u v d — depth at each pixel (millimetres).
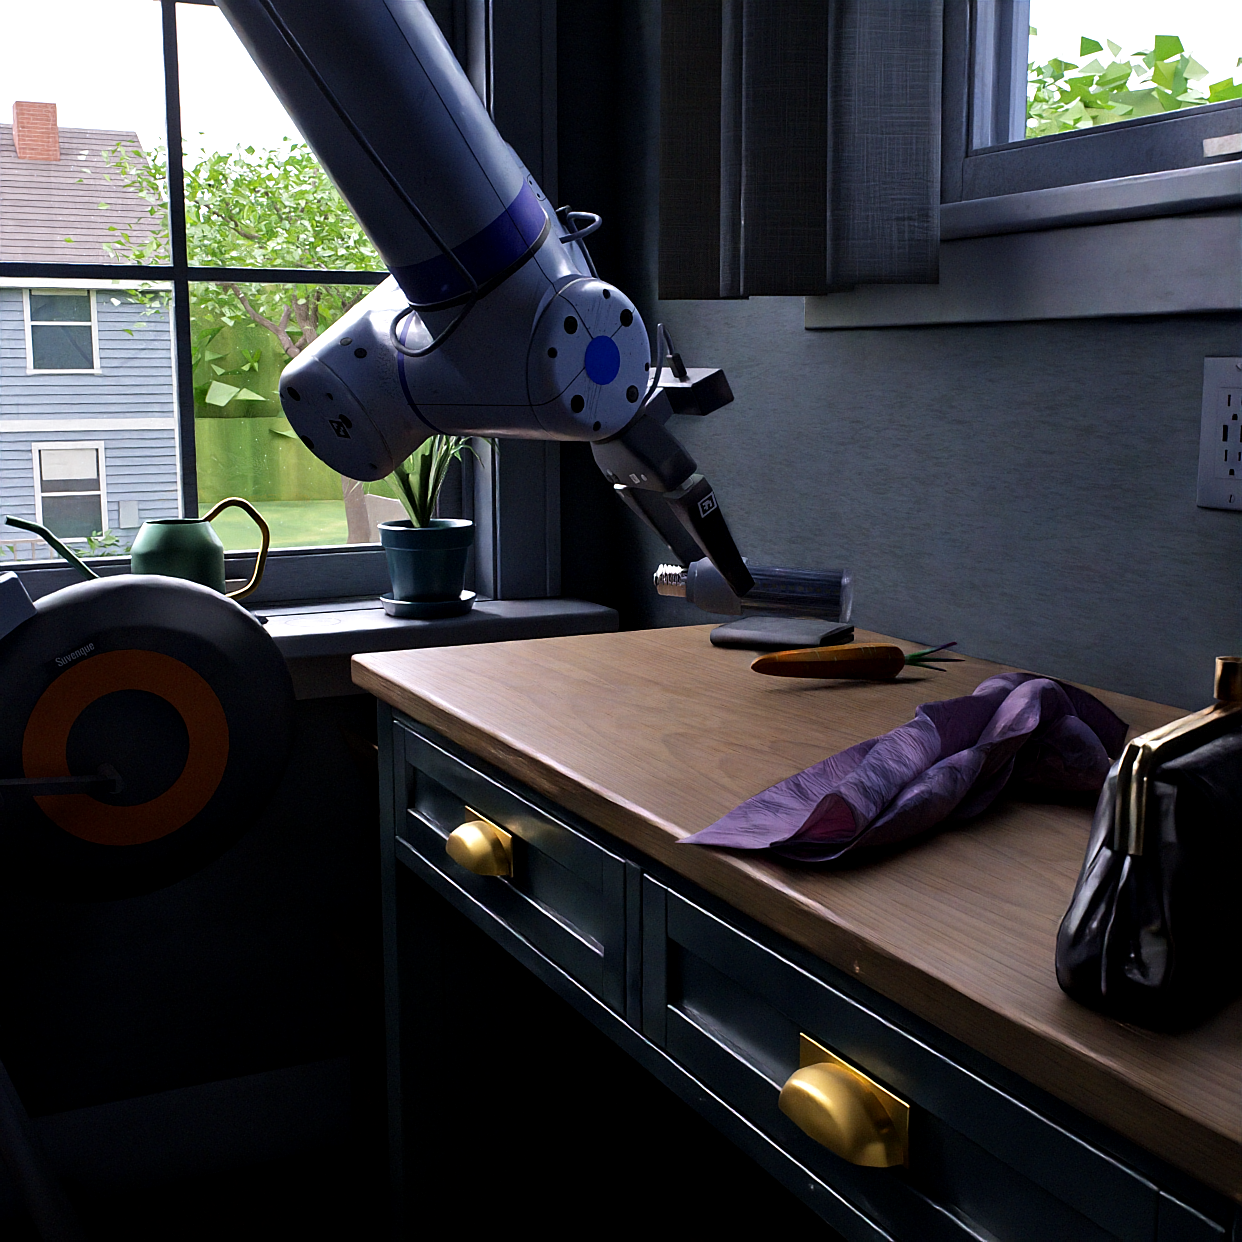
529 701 1241
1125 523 1287
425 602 1898
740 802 951
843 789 814
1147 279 1224
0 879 1566
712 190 1676
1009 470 1409
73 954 1883
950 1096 714
